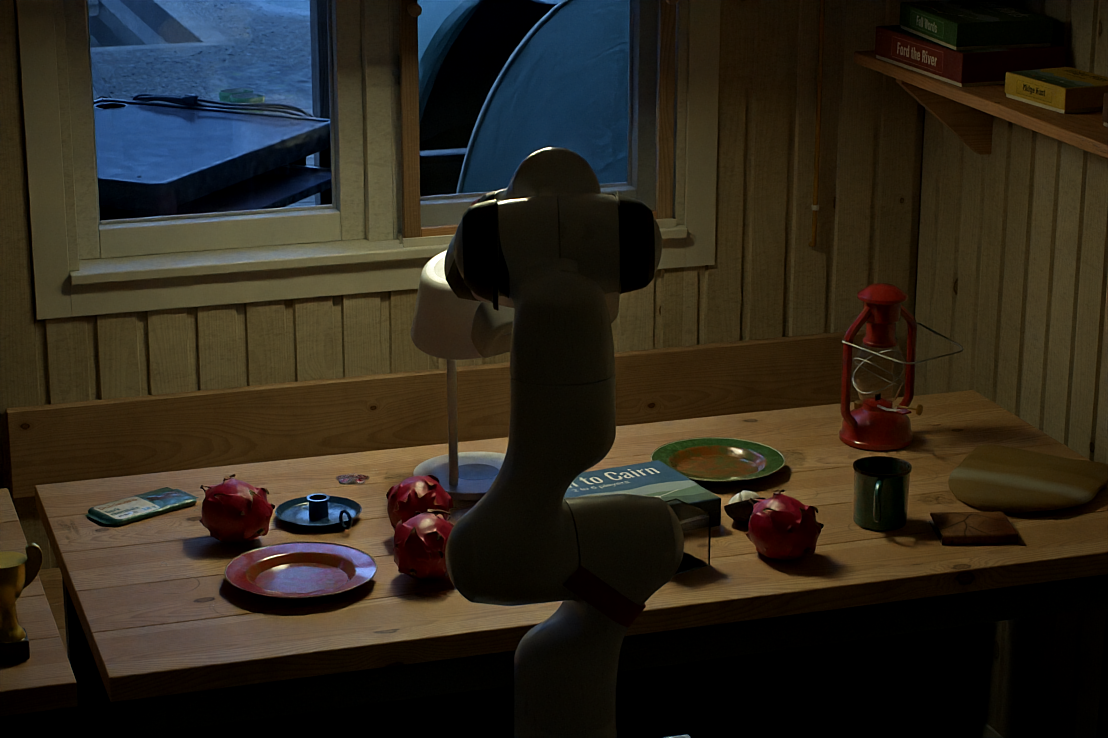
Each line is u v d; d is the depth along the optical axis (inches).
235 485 138.24
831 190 178.06
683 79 171.63
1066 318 161.64
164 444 166.48
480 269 101.40
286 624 127.92
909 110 177.86
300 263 165.81
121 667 122.61
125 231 165.12
